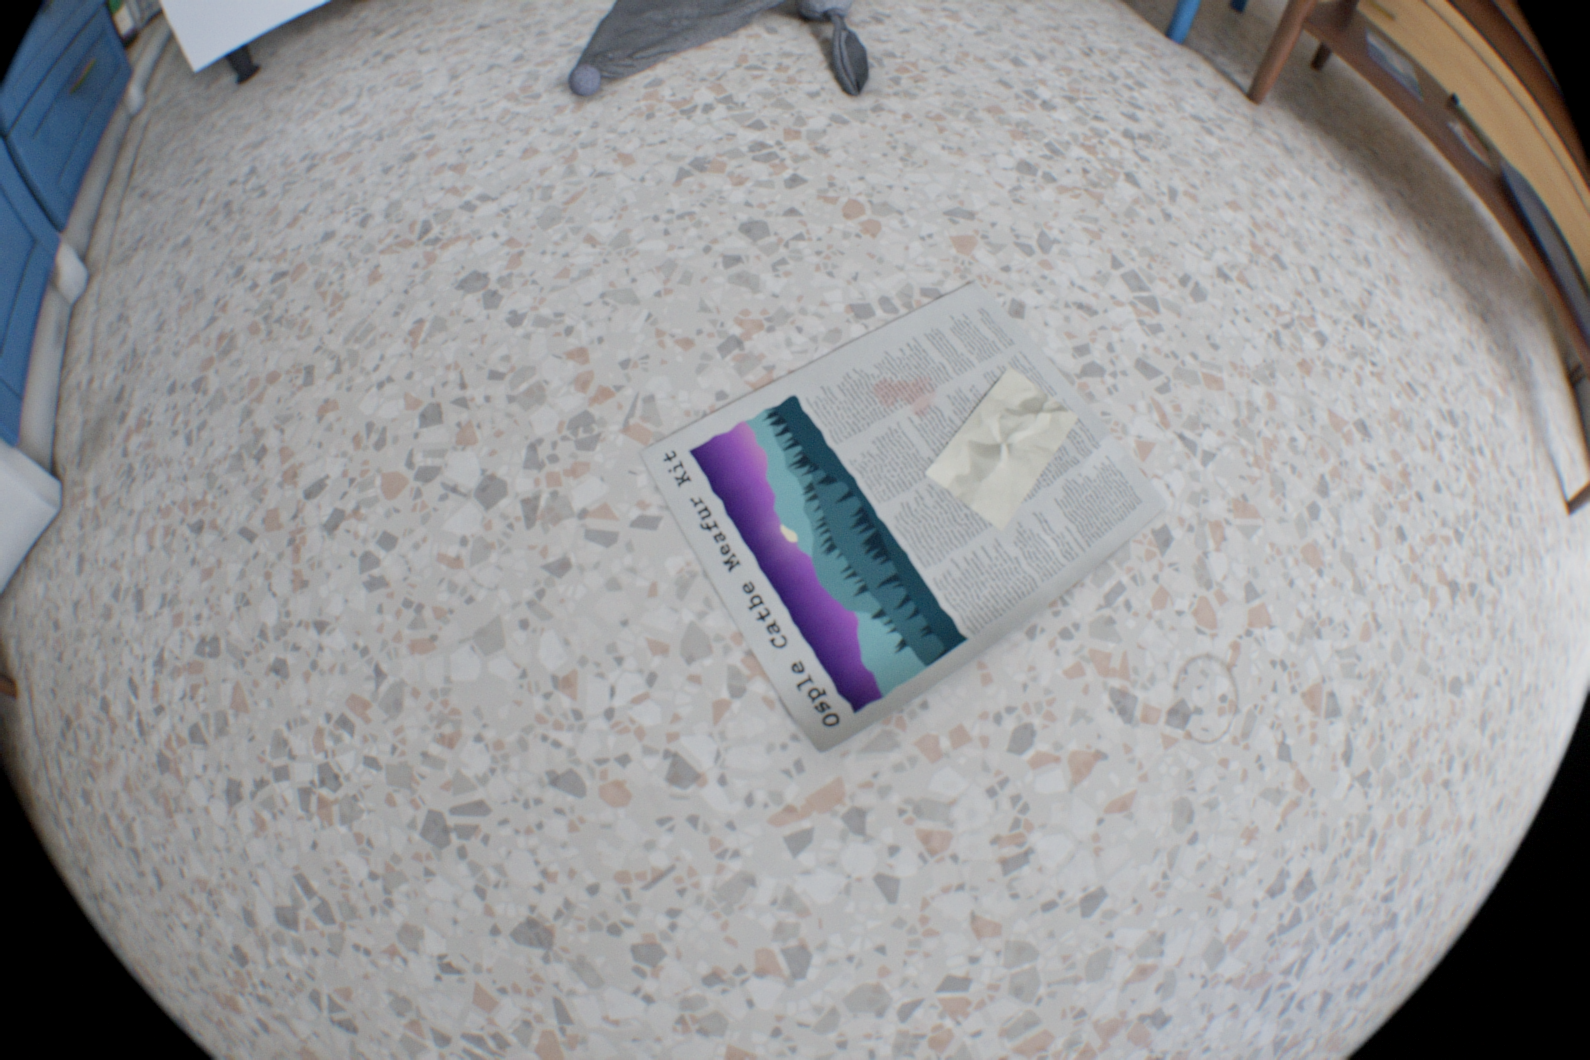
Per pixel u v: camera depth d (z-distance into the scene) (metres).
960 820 0.297
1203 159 0.563
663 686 0.333
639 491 0.387
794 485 0.388
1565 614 0.288
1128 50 0.670
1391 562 0.352
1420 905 0.201
